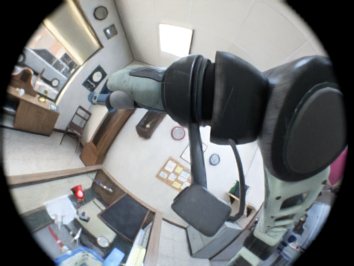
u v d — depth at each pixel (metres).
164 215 1.426
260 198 0.877
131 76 0.068
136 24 0.796
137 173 1.544
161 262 0.431
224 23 0.415
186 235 1.178
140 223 0.322
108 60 1.319
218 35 0.605
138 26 0.841
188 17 0.520
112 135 1.506
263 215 0.095
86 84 1.236
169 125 1.693
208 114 0.056
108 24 0.602
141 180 1.527
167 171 1.561
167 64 1.653
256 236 0.085
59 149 0.831
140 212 0.407
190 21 0.571
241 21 0.287
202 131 1.698
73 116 1.230
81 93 1.244
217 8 0.276
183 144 1.652
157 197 1.488
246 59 0.669
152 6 0.425
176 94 0.051
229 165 1.619
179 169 1.573
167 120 1.705
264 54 0.437
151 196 1.486
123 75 0.069
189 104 0.050
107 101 0.081
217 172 1.594
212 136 0.053
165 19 0.634
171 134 1.636
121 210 0.330
